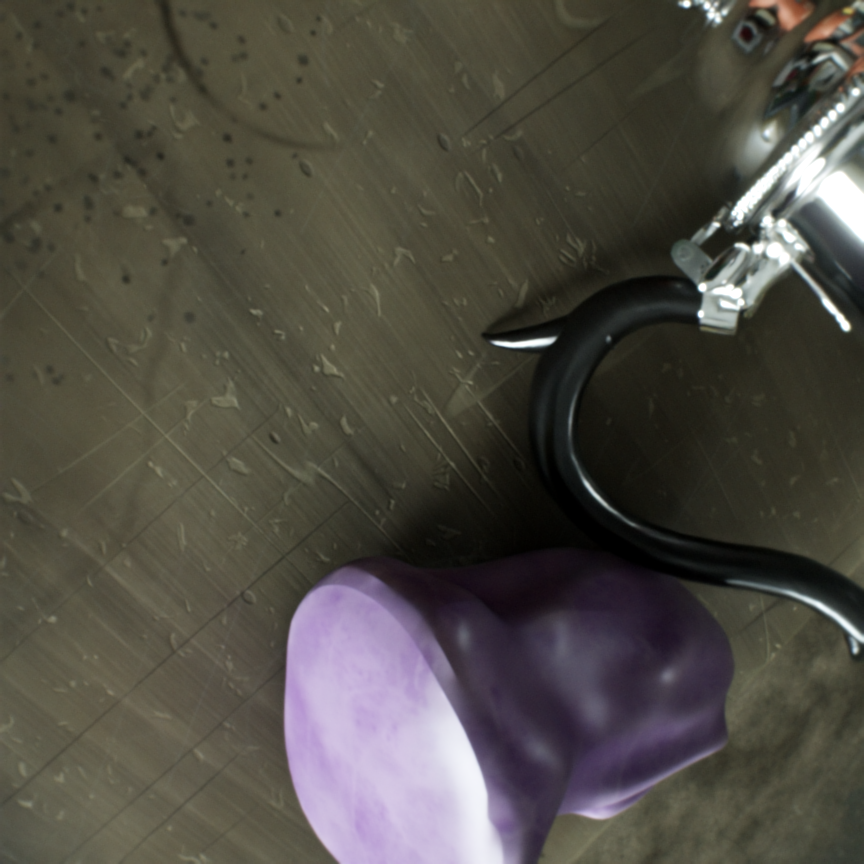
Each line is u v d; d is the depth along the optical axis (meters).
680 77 0.280
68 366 0.228
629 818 1.508
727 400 0.319
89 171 0.218
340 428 0.263
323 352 0.255
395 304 0.260
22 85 0.207
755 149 0.216
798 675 1.598
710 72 0.226
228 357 0.245
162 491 0.246
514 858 0.196
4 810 0.248
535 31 0.257
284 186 0.239
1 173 0.210
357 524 0.272
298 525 0.265
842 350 0.338
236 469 0.253
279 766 0.282
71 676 0.247
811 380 0.335
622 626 0.250
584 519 0.266
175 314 0.236
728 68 0.221
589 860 1.495
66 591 0.241
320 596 0.239
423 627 0.211
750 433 0.328
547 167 0.269
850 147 0.203
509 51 0.255
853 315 0.228
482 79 0.254
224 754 0.273
